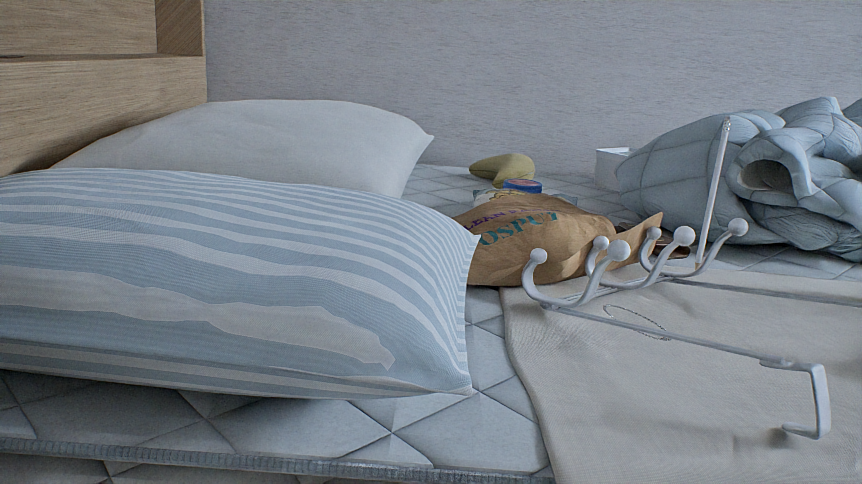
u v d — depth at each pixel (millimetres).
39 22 961
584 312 632
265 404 434
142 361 391
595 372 512
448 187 1162
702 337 594
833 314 677
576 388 484
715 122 946
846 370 549
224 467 390
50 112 842
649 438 426
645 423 444
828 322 654
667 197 898
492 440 413
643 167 950
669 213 896
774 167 926
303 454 388
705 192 869
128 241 415
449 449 400
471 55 1381
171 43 1356
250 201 497
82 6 1071
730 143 904
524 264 632
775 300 706
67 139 885
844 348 593
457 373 377
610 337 579
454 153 1444
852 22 1346
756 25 1351
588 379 500
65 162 759
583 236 805
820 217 830
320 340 378
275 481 397
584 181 1319
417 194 1088
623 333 590
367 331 379
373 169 778
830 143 886
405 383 367
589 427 434
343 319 382
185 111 916
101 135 974
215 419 413
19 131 782
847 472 404
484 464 390
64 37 1027
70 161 759
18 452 390
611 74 1387
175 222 442
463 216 909
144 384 415
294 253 425
